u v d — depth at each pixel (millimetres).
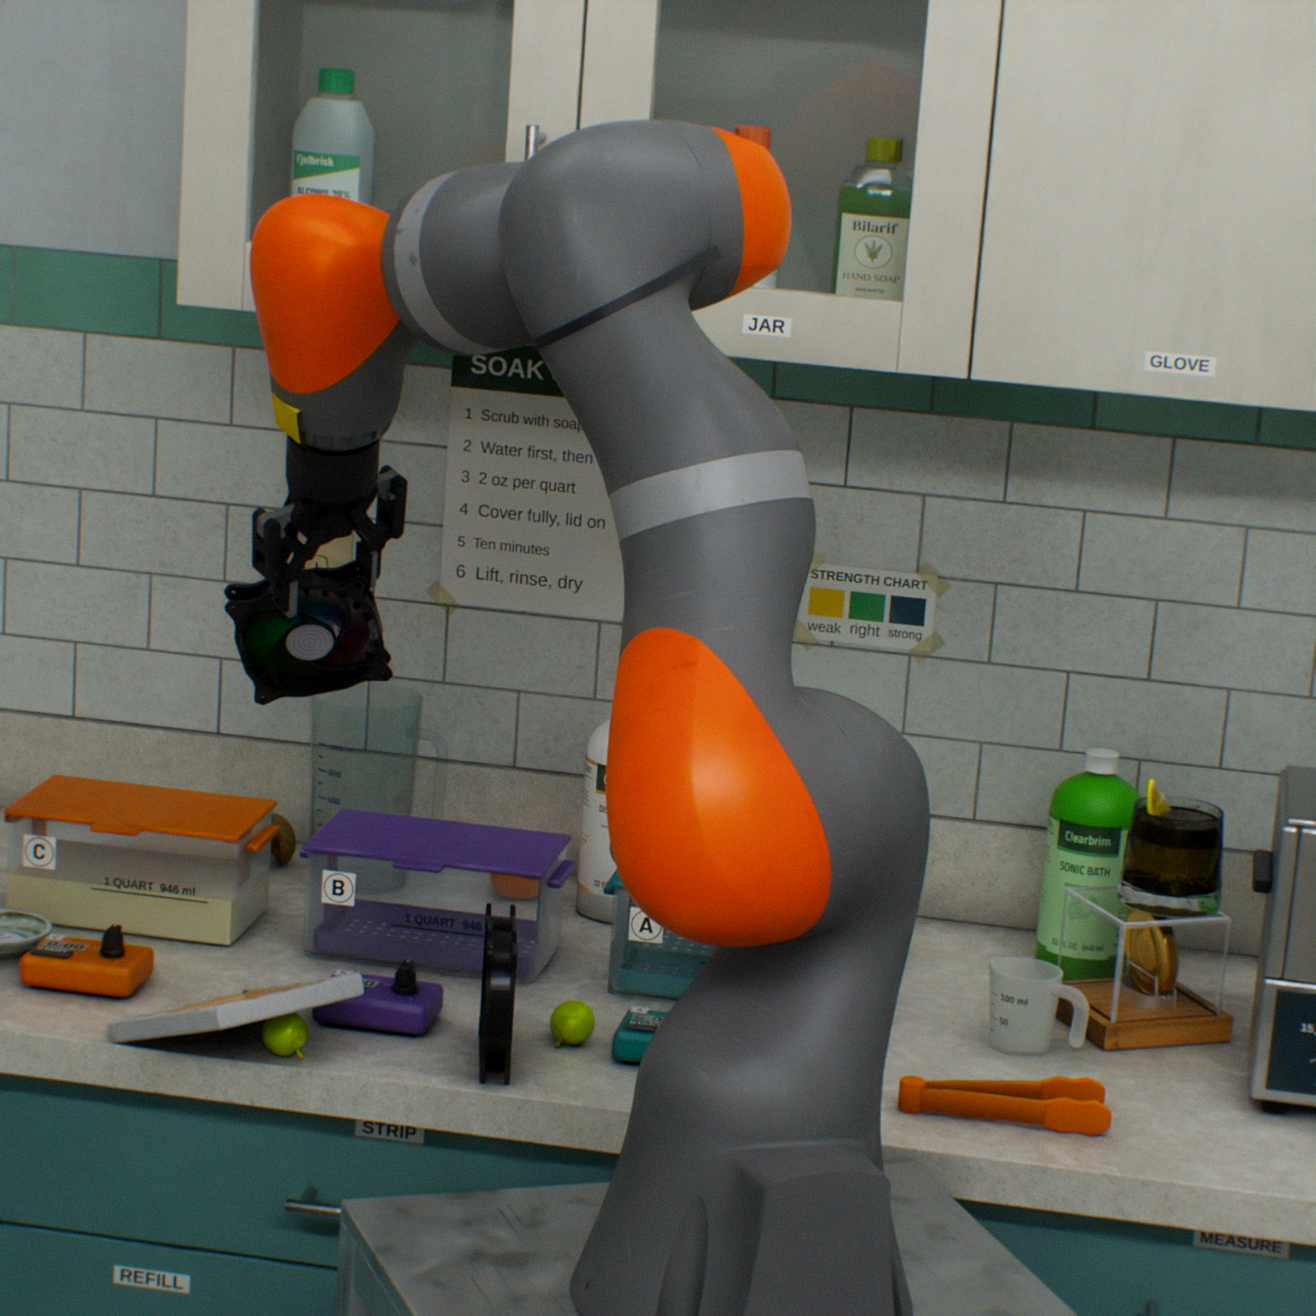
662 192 2273
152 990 2940
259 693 2886
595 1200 2563
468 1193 2559
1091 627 3223
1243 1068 2940
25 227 3327
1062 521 3205
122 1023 2795
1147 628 3213
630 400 2269
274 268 2599
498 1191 2567
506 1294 2385
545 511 3290
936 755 3277
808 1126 2286
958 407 3199
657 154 2283
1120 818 3095
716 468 2265
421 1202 2536
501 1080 2784
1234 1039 3013
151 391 3335
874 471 3226
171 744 3401
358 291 2592
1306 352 2820
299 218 2590
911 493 3226
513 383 3267
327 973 3016
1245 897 3243
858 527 3241
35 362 3350
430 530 3316
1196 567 3192
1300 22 2762
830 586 3256
